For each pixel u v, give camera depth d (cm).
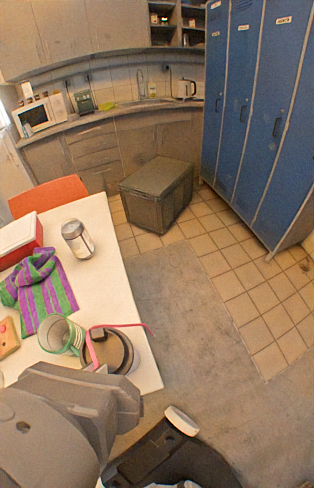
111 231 55.1
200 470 40.8
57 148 124.9
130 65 125.7
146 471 40.8
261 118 82.6
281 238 105.2
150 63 128.9
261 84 68.6
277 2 30.4
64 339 34.1
